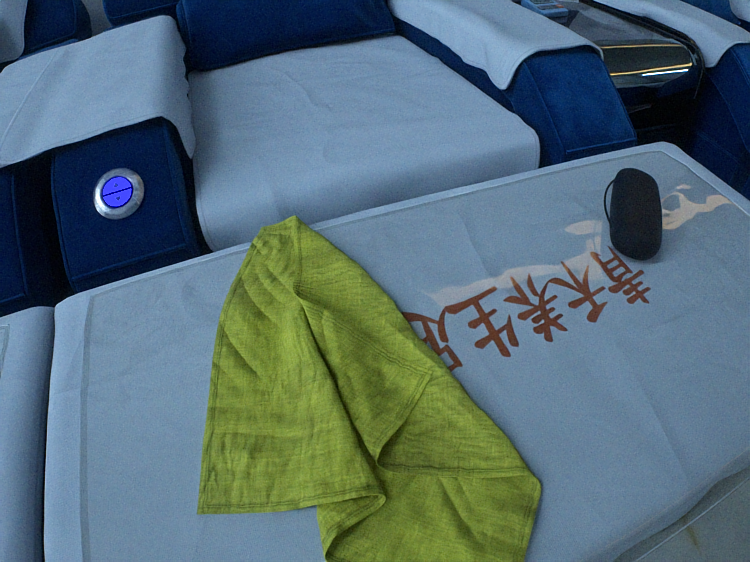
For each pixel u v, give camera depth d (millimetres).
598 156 653
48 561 286
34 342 443
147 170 551
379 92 793
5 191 512
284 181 601
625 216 482
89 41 845
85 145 541
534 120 713
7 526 300
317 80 859
